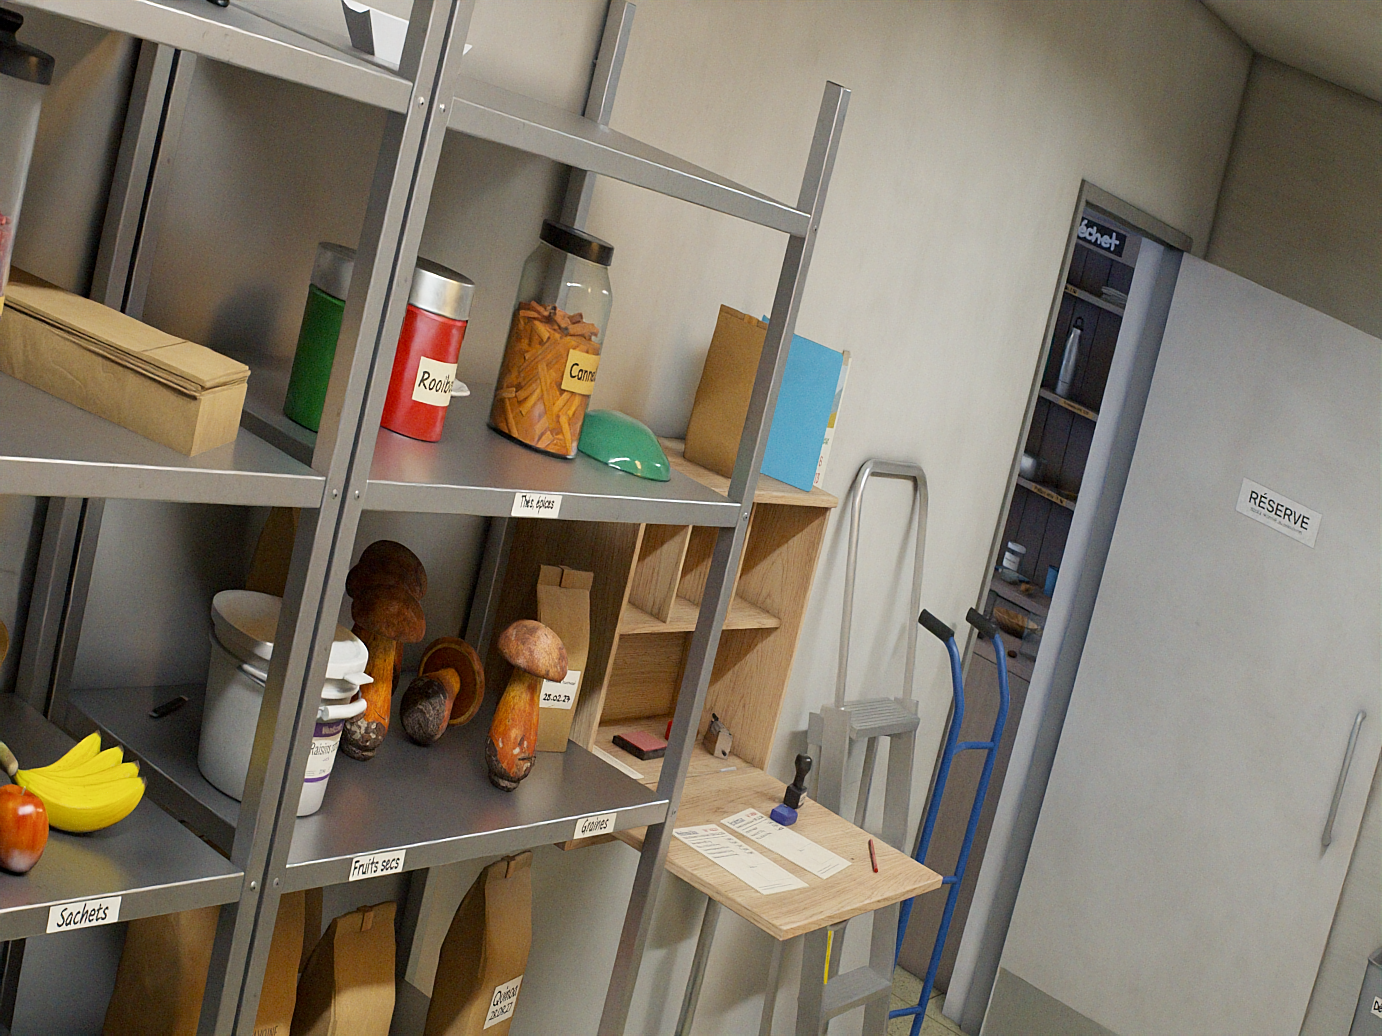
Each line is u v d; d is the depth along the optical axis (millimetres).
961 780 6862
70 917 2207
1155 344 6332
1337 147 6273
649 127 3627
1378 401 5917
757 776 4070
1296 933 6019
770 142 3993
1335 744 5970
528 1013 4088
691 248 3852
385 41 2613
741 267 4026
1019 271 5210
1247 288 6123
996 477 5438
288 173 2884
